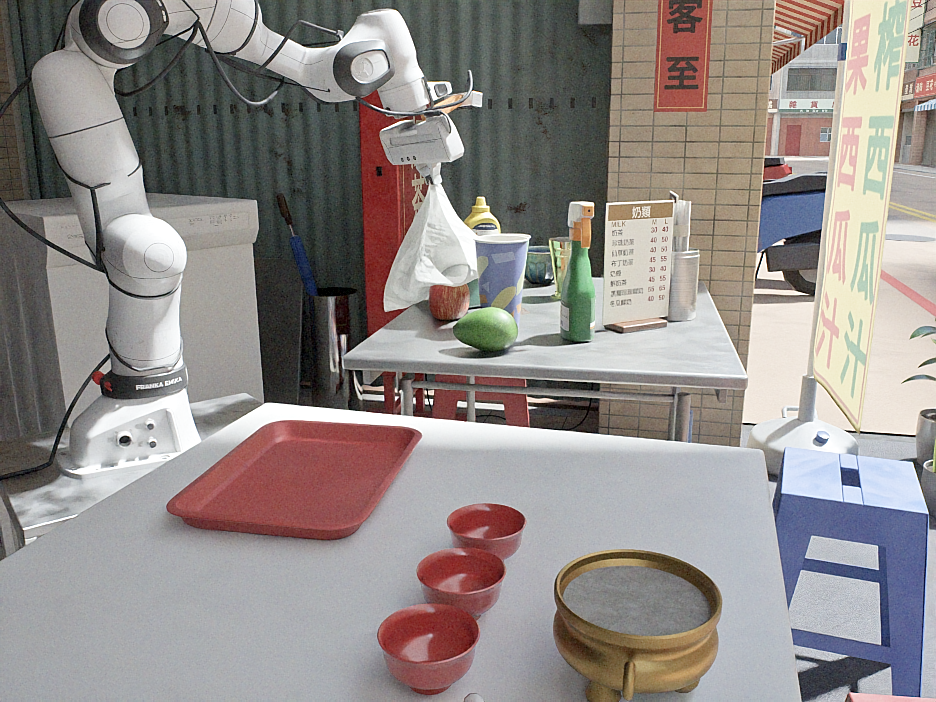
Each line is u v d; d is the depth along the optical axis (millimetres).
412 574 607
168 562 623
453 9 2874
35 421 2175
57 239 1909
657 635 442
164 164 3305
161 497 738
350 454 834
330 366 3031
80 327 2018
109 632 532
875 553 2054
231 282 2347
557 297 1654
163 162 3302
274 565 620
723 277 2387
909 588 1338
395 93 1412
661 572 507
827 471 1483
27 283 2022
